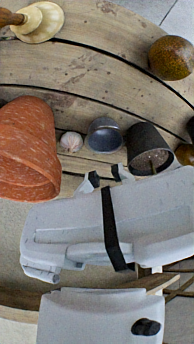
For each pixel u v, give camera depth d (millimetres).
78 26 103
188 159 292
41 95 209
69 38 121
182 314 369
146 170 301
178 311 445
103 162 427
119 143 271
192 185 80
